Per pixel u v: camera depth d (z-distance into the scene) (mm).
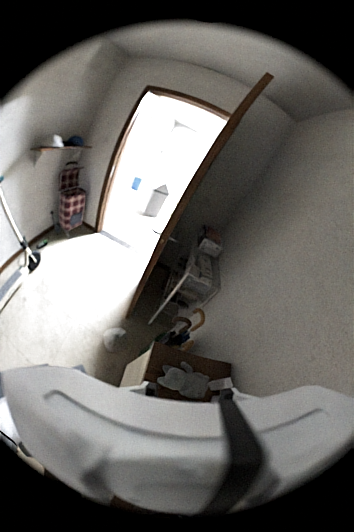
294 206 560
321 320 266
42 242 1224
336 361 156
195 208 1500
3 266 705
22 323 662
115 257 1788
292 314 384
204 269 994
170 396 332
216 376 445
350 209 225
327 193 343
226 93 617
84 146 936
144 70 434
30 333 675
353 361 106
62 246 1420
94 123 894
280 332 396
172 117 2683
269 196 844
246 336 544
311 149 440
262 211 873
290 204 596
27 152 437
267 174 983
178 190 4369
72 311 1067
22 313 709
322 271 324
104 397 51
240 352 521
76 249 1522
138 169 3428
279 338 386
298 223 506
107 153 1174
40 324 790
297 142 595
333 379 133
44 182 899
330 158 297
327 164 326
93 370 841
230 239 1216
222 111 773
